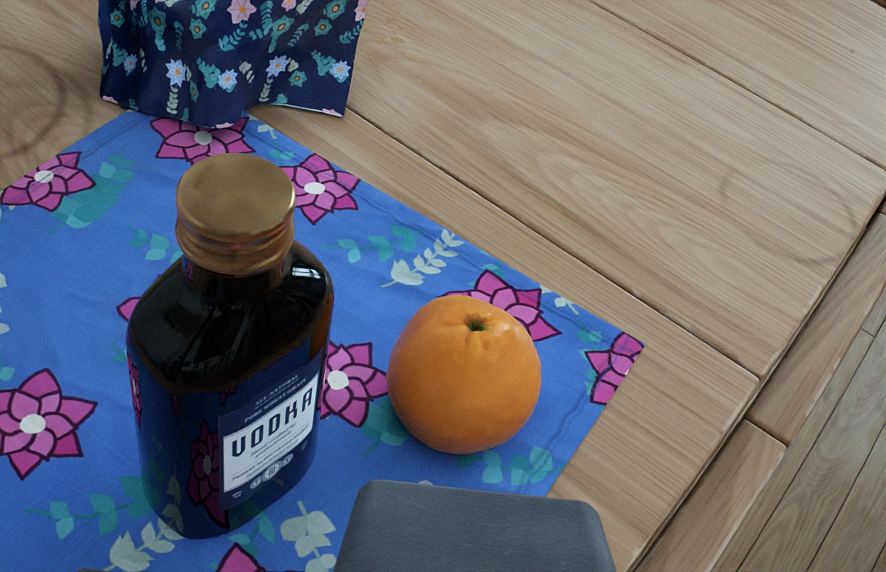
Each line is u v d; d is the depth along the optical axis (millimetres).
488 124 531
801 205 534
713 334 452
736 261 491
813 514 1282
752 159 556
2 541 312
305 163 480
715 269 484
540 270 460
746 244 502
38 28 517
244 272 259
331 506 351
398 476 366
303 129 499
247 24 455
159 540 326
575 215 492
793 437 452
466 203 483
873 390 1468
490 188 495
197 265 259
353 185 476
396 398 361
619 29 628
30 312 383
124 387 368
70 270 403
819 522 1274
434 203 479
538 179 507
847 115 610
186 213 251
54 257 406
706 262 486
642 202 510
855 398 1450
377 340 411
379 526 113
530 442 389
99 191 439
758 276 486
